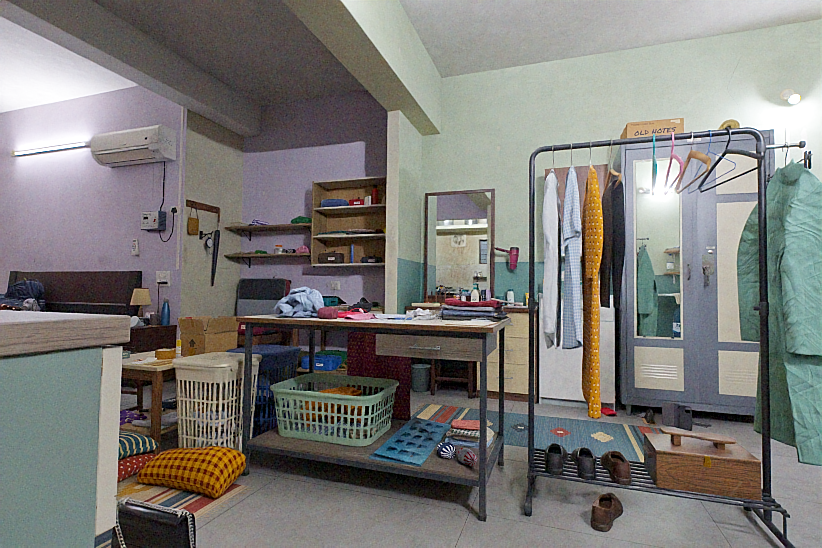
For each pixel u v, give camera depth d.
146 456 2.024
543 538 1.525
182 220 4.150
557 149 1.868
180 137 4.185
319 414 2.030
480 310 1.922
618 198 1.730
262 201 4.821
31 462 0.290
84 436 0.322
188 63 3.923
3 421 0.275
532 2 3.072
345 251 4.443
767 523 1.558
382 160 4.354
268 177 4.807
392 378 2.440
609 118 3.669
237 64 3.976
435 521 1.628
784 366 1.459
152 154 4.133
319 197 4.393
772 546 1.495
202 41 3.613
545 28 3.373
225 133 4.670
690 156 1.698
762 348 1.599
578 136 3.745
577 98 3.761
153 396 2.183
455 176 4.096
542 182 3.830
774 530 1.509
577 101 3.760
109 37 3.235
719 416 3.088
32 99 4.781
